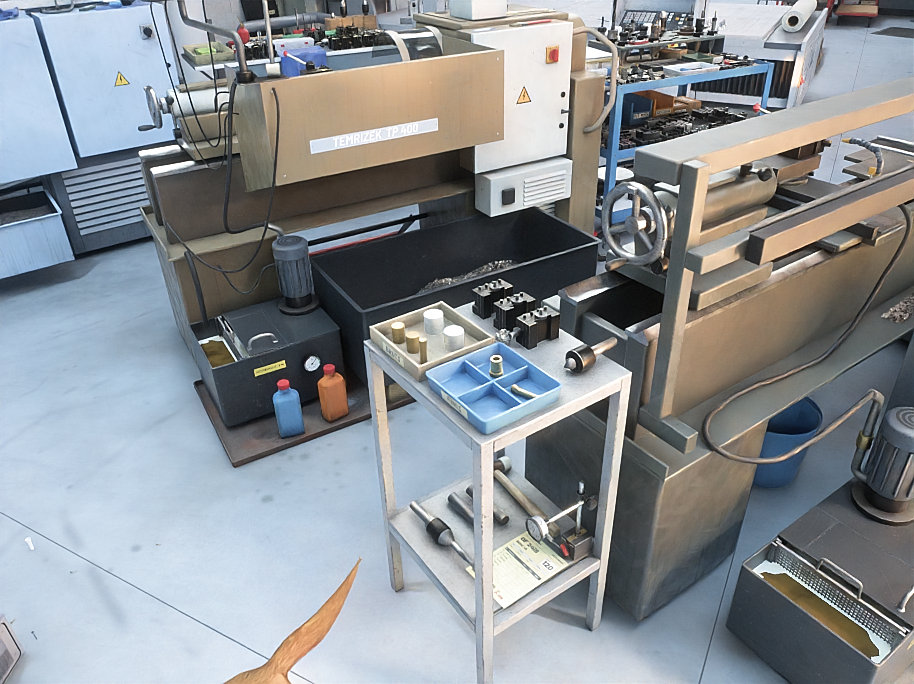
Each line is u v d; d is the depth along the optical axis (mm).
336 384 2687
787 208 2078
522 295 1680
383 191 3198
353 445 2643
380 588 2087
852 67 8152
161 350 3244
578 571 1766
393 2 9371
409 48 3149
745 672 1829
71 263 4076
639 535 1794
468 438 1357
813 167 2145
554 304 1837
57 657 1912
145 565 2179
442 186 3312
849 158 2524
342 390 2719
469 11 3001
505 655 1891
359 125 2485
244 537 2269
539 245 3439
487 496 1402
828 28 10568
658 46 3962
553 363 1551
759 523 2264
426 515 1876
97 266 4032
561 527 1875
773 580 1812
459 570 1763
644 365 1614
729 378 1878
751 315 1804
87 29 3572
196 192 2774
